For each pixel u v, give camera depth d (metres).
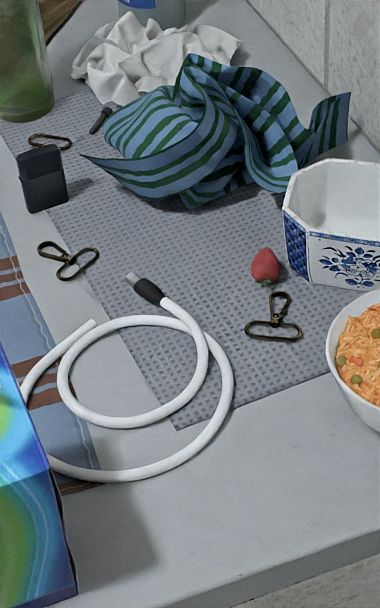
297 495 0.755
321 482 0.762
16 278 0.935
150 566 0.721
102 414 0.819
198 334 0.849
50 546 0.667
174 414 0.811
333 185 0.937
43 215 0.996
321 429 0.796
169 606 0.704
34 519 0.646
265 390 0.823
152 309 0.894
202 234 0.959
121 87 1.096
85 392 0.836
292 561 0.721
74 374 0.851
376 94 1.000
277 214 0.972
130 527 0.744
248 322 0.869
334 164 0.924
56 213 0.993
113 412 0.820
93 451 0.793
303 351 0.849
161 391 0.829
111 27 1.174
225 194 0.998
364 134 1.059
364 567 0.757
